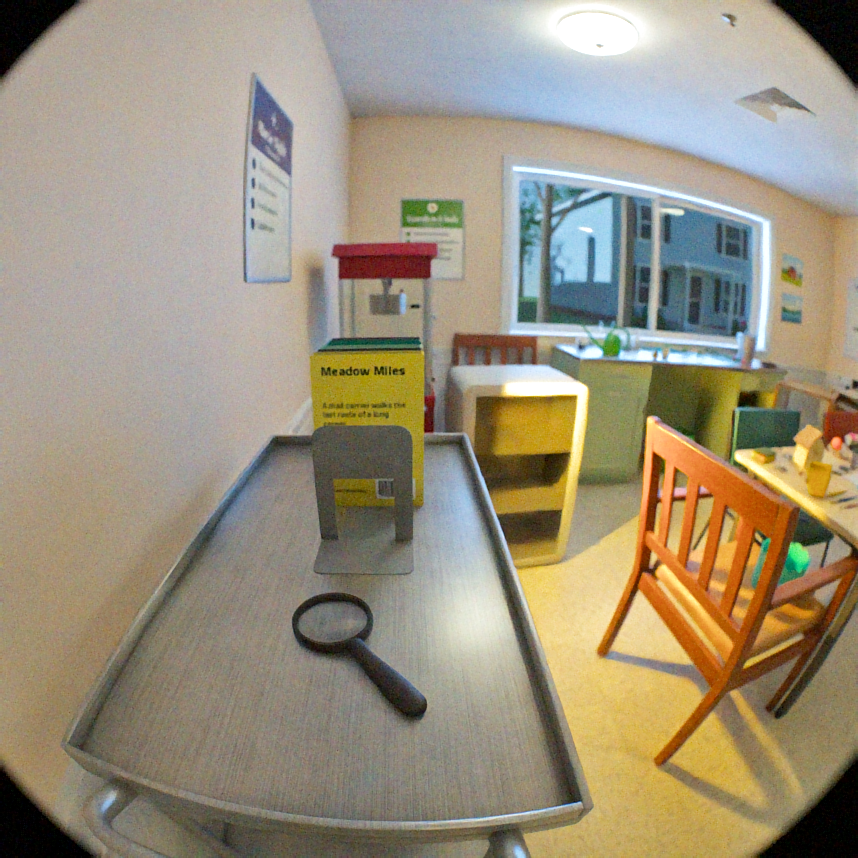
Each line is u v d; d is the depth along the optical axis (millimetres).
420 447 648
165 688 310
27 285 298
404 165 2590
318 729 297
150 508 568
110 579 445
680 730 865
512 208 2705
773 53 803
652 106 1861
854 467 1119
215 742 266
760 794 626
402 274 1637
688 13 835
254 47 749
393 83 1947
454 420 1836
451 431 1913
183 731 269
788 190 2522
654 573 1242
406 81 1923
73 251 367
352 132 2497
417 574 514
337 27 1296
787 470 1165
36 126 231
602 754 987
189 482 704
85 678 343
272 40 848
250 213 941
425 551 561
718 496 844
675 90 1571
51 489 352
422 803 234
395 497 563
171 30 402
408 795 241
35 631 282
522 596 442
